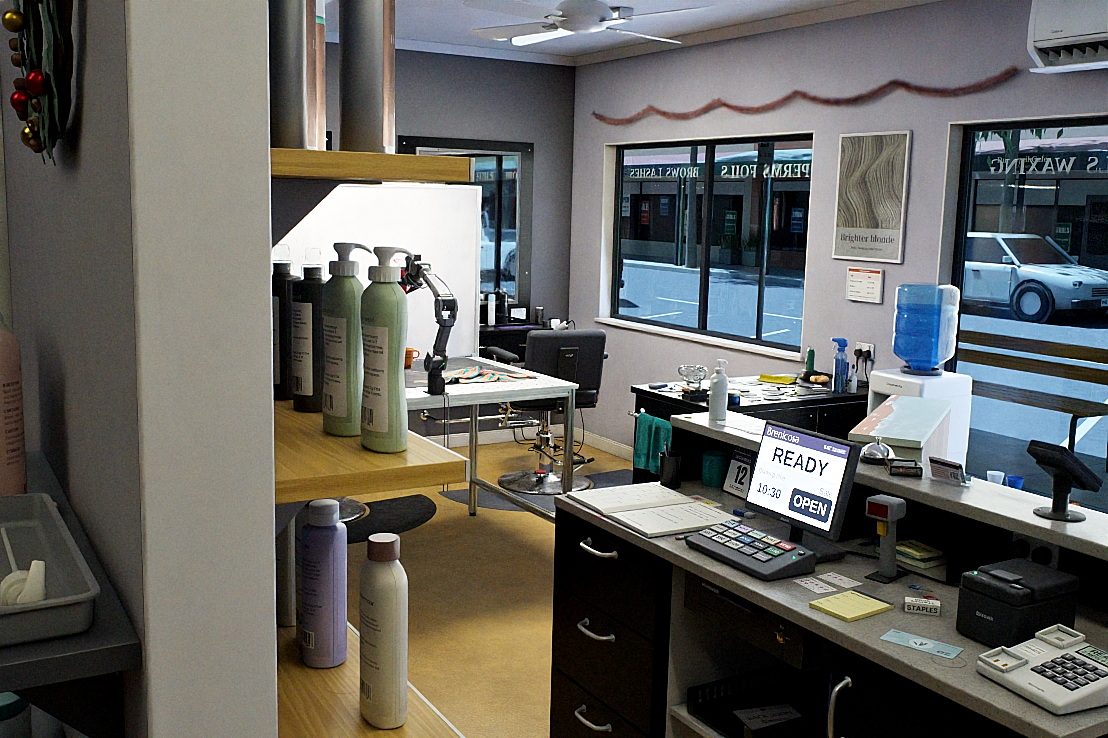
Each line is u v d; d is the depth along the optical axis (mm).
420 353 5645
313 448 1051
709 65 6347
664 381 6895
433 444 1085
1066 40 4163
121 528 903
